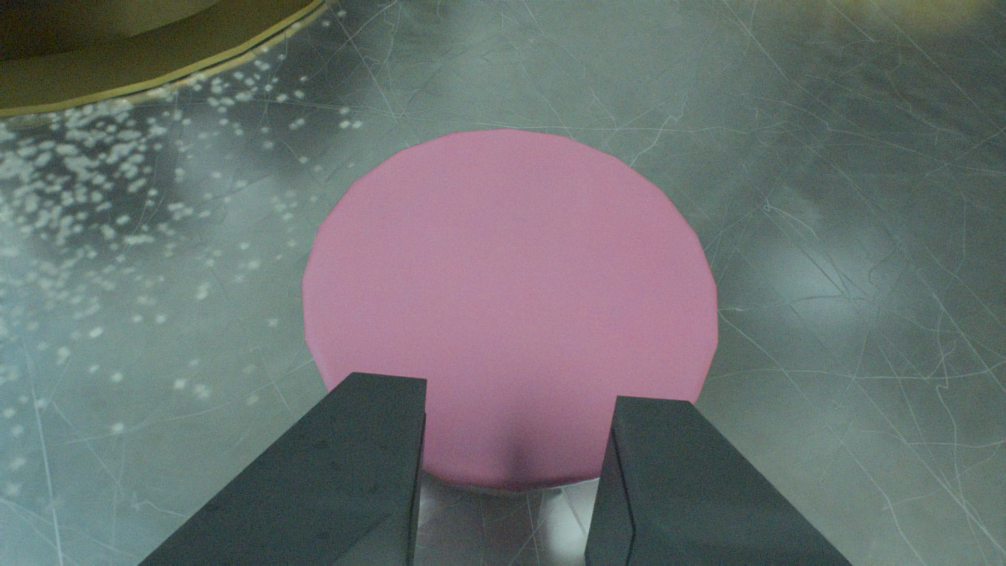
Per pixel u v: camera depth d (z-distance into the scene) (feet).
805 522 0.245
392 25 0.608
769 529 0.240
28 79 0.538
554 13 0.630
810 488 0.439
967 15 0.670
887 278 0.519
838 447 0.454
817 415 0.463
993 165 0.581
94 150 0.521
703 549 0.229
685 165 0.557
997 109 0.612
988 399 0.478
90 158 0.517
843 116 0.595
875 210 0.549
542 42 0.611
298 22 0.601
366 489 0.236
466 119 0.563
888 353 0.489
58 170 0.510
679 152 0.563
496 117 0.566
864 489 0.442
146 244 0.487
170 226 0.495
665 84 0.598
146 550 0.394
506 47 0.605
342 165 0.532
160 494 0.409
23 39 0.532
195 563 0.204
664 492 0.250
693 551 0.228
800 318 0.498
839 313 0.502
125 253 0.482
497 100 0.575
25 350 0.444
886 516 0.435
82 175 0.510
